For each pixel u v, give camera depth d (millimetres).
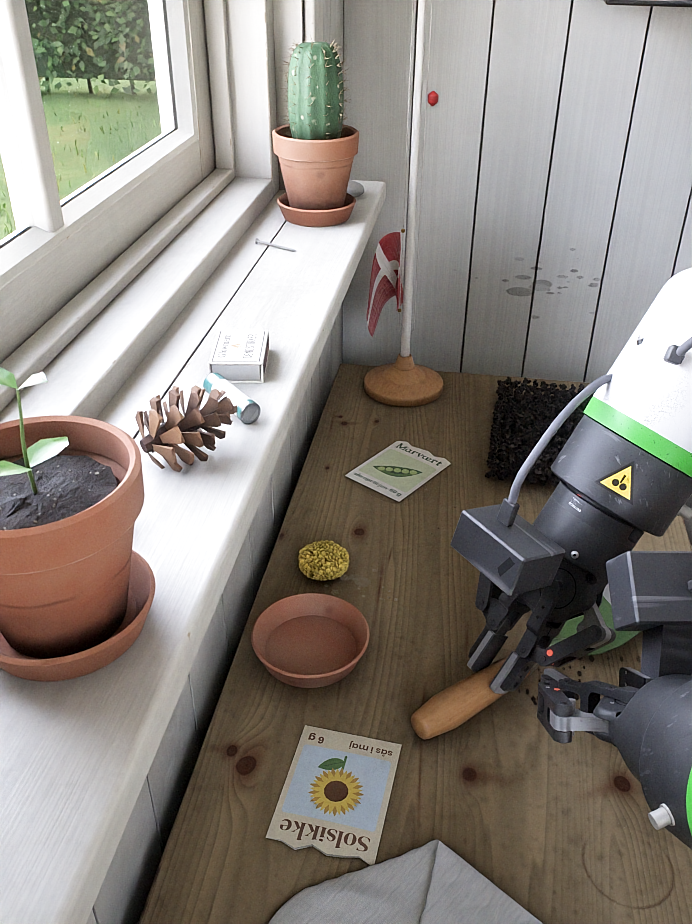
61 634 340
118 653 356
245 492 463
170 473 477
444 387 1172
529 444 1008
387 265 1110
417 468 998
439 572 847
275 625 773
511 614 708
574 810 625
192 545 424
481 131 1137
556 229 1184
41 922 266
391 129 1144
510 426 1062
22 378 511
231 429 517
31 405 500
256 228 837
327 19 976
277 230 833
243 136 897
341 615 779
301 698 711
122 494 317
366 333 1316
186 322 648
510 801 631
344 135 849
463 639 770
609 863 590
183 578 403
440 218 1200
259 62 854
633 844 603
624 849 599
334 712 699
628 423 611
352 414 1108
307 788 636
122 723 331
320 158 798
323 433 1067
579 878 581
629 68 1060
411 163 999
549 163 1138
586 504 636
